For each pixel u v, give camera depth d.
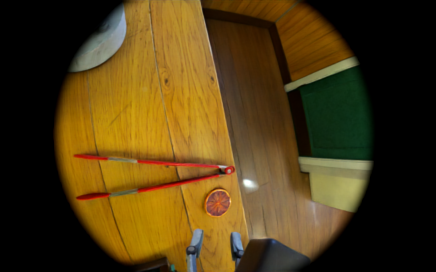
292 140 1.664
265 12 1.374
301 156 1.645
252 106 1.473
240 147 1.383
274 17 1.467
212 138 0.293
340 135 1.204
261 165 1.464
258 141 1.470
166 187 0.230
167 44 0.270
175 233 0.251
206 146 0.287
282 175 1.568
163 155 0.255
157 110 0.256
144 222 0.233
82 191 0.199
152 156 0.247
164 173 0.253
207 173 0.283
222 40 1.395
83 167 0.204
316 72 1.282
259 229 1.406
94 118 0.216
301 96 1.504
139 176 0.237
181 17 0.285
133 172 0.234
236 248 0.152
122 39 0.229
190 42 0.289
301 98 1.508
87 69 0.210
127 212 0.224
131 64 0.243
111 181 0.219
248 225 1.359
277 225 1.504
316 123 1.411
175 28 0.278
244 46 1.496
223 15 1.340
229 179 0.301
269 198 1.478
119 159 0.210
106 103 0.224
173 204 0.254
